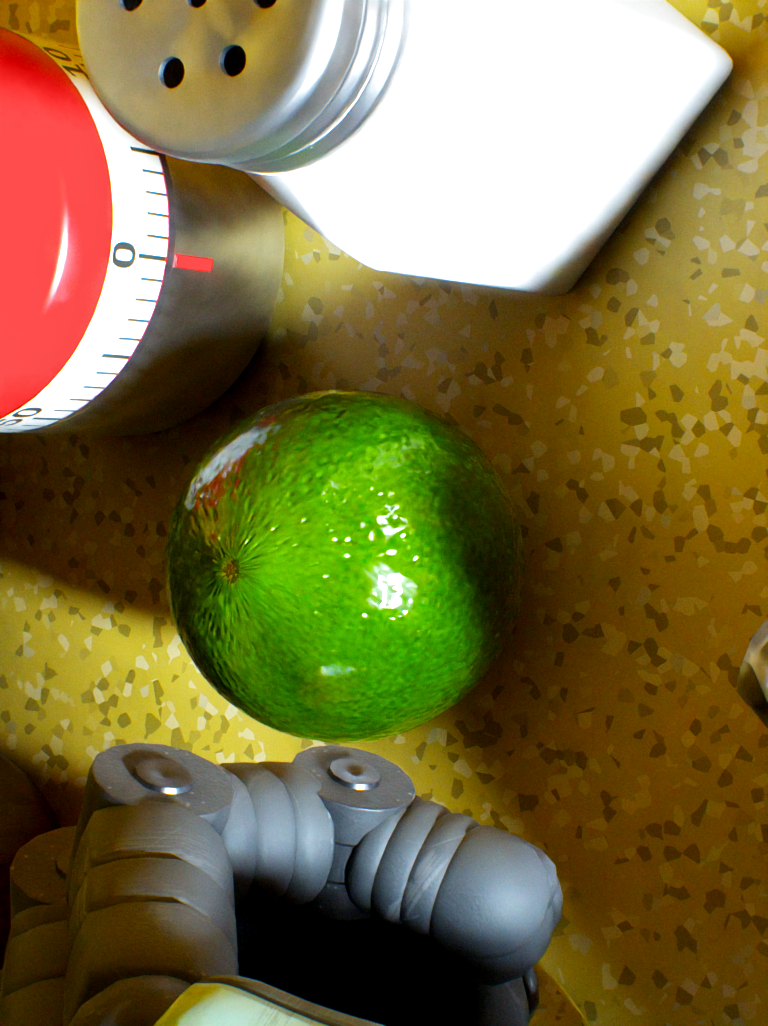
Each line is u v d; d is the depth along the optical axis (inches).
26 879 10.10
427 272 14.22
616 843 15.67
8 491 17.99
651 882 15.56
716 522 15.32
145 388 16.16
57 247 14.89
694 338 15.38
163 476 17.33
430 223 13.83
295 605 14.16
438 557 14.29
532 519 15.94
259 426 14.69
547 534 15.88
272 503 14.24
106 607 17.58
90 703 17.65
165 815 9.30
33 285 14.94
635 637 15.59
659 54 14.33
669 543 15.47
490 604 14.62
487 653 14.82
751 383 15.20
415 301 16.33
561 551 15.84
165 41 12.69
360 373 16.54
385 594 14.17
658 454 15.50
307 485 14.25
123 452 17.49
